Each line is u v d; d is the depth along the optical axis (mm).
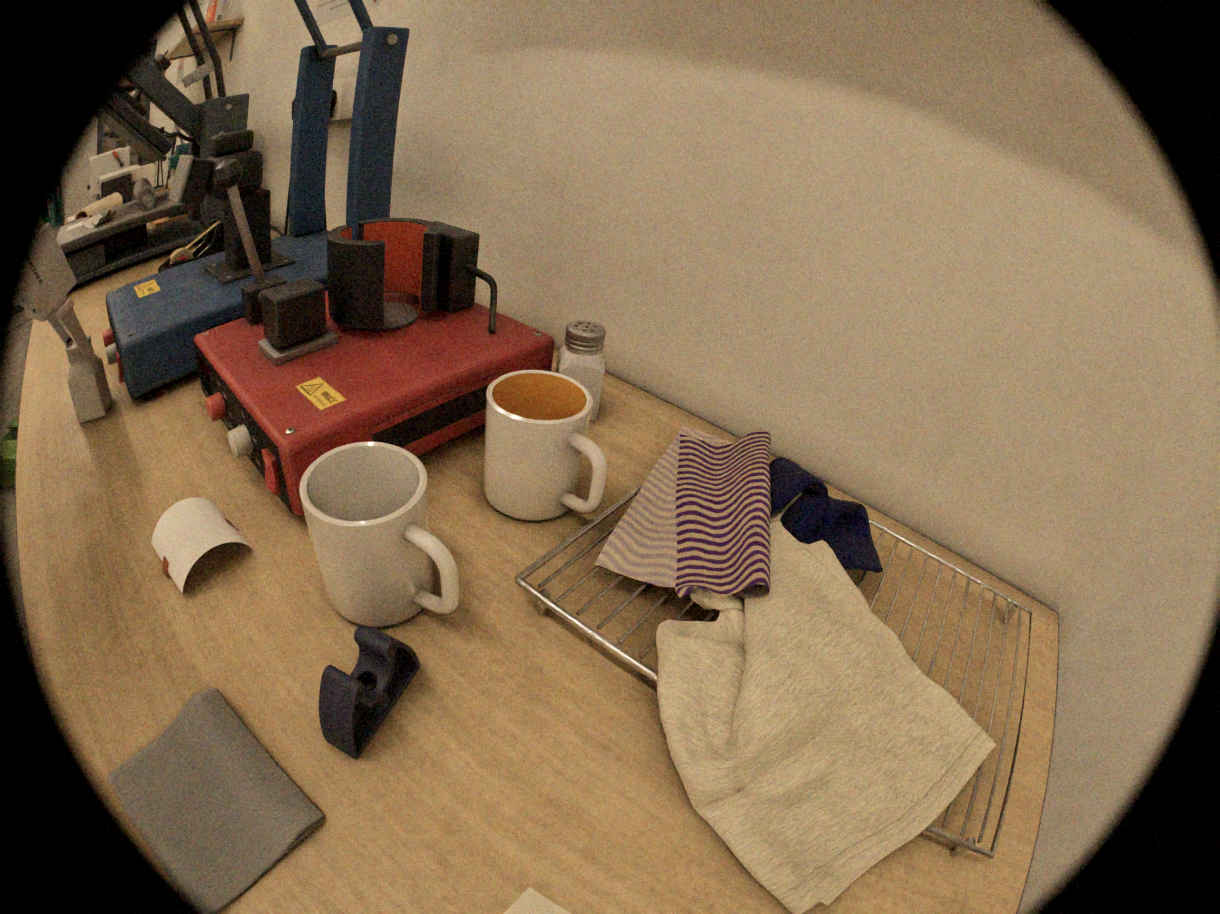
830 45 383
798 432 575
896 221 428
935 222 406
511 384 454
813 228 479
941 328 442
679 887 228
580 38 521
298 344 453
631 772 288
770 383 573
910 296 449
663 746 306
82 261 718
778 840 247
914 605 434
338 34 754
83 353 386
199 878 154
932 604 437
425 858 219
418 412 445
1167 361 298
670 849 248
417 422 451
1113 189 280
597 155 581
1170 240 257
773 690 291
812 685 298
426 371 461
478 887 212
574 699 325
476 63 616
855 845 244
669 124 516
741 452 518
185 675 260
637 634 376
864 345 496
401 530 305
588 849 243
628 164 564
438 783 260
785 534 421
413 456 341
